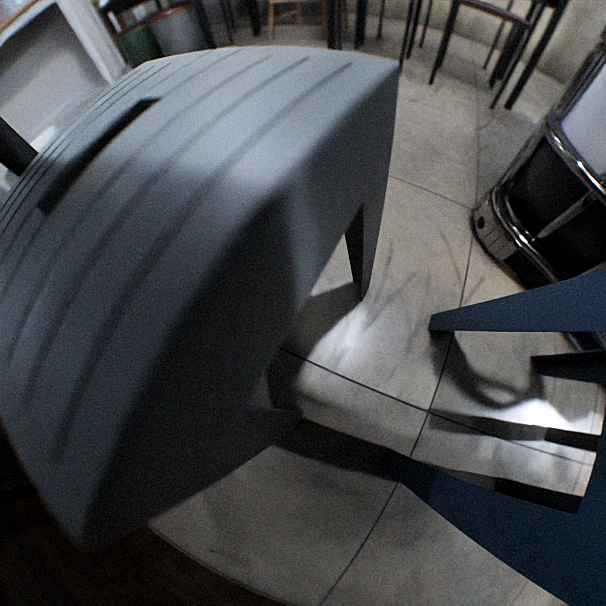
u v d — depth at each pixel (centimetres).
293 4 111.8
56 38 41.4
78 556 17.8
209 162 6.5
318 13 116.2
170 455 6.4
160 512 6.9
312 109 7.2
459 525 16.3
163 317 5.0
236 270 6.0
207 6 118.3
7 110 51.8
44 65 49.4
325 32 103.2
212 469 10.7
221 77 9.0
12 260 6.5
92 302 5.3
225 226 5.7
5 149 10.5
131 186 6.6
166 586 23.2
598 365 25.0
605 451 7.5
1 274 6.4
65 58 55.5
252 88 8.0
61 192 14.4
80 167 15.0
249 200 5.9
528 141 51.3
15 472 21.9
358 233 30.8
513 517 11.7
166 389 5.2
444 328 40.6
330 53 9.4
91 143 9.0
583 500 7.1
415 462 30.4
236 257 5.8
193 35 92.0
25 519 15.7
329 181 8.6
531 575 6.6
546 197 32.2
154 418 5.1
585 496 7.1
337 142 7.6
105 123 9.2
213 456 10.1
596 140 17.4
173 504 7.8
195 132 7.1
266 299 8.4
